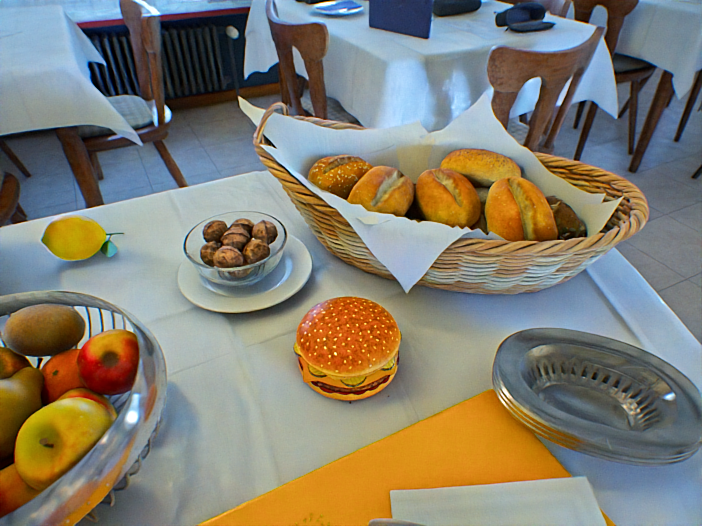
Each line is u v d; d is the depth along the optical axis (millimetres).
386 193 604
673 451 387
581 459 439
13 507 350
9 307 484
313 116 1866
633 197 587
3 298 465
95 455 339
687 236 2030
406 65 1439
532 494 387
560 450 446
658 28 2097
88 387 422
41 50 1495
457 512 378
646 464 393
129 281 633
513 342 480
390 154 736
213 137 2817
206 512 401
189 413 476
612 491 416
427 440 430
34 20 1813
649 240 2008
